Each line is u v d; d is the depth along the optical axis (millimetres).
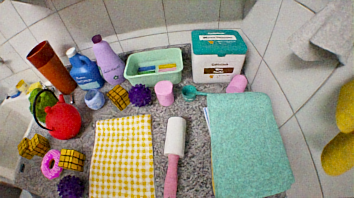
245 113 307
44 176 343
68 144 414
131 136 412
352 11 73
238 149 261
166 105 465
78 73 472
